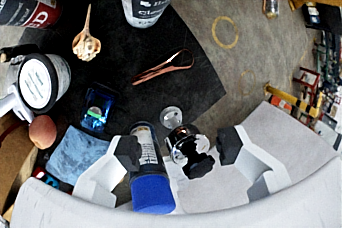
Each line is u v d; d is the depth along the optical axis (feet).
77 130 0.819
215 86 0.970
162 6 0.337
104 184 0.185
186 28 0.700
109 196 0.171
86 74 0.679
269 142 4.282
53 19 0.372
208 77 0.916
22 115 0.530
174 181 2.240
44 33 0.423
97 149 0.966
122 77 0.762
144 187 0.473
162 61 0.779
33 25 0.263
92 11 0.489
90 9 0.455
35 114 0.642
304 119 10.739
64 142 0.831
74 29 0.508
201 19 3.202
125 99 0.838
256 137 4.896
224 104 5.082
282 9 3.154
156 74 0.783
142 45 0.696
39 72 0.382
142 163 0.586
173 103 0.949
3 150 0.314
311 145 2.644
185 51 0.780
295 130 3.565
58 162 0.875
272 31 3.814
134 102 0.866
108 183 0.193
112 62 0.697
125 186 6.142
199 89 0.947
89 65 0.659
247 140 0.181
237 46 3.926
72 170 0.940
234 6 3.058
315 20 2.470
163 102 0.924
